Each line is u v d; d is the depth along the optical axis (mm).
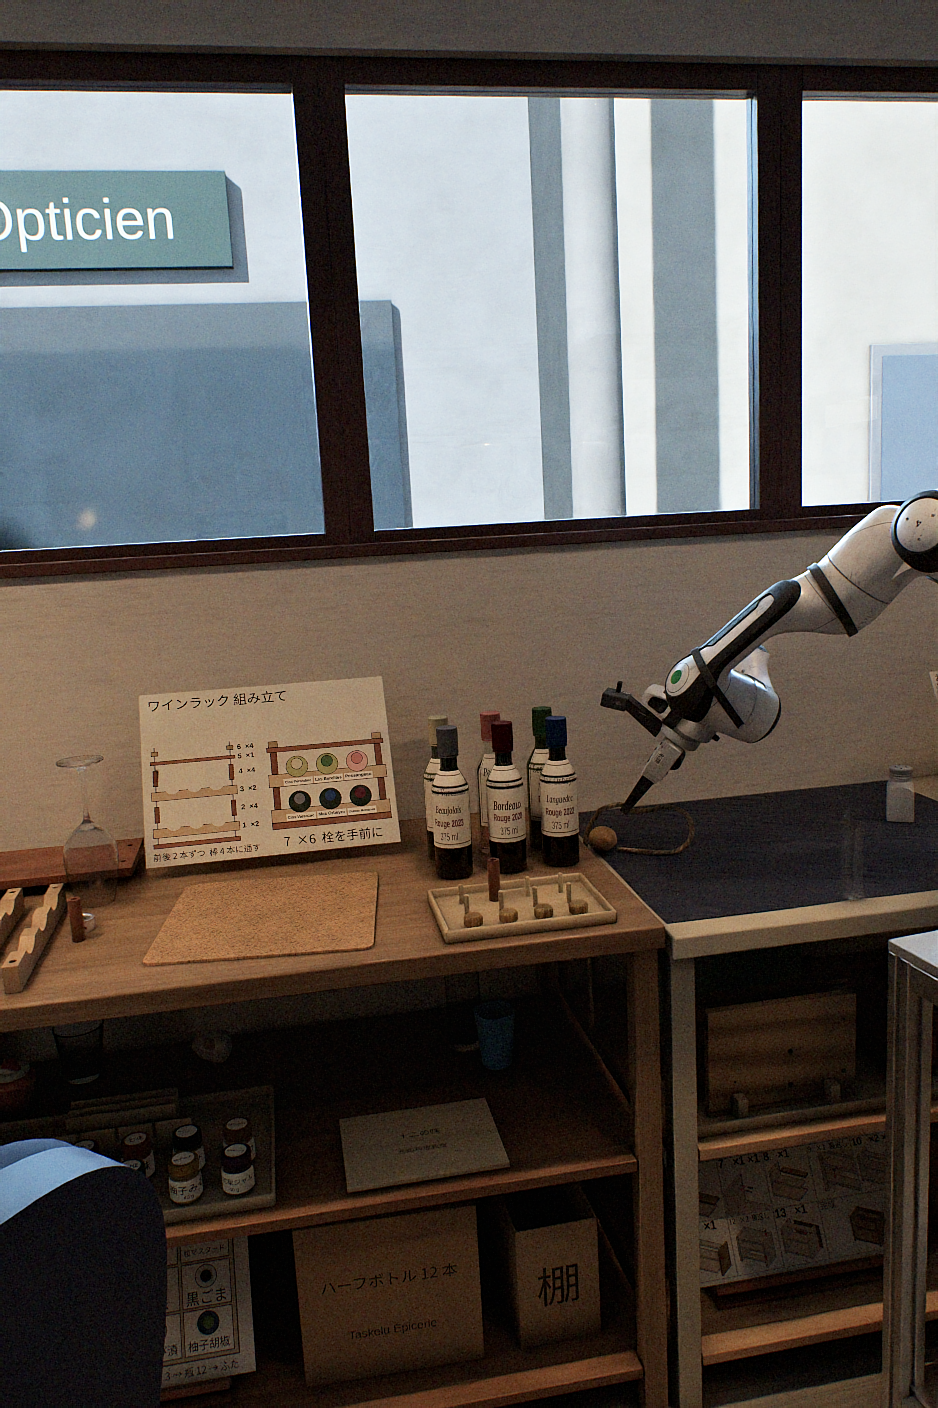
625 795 2109
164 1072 1851
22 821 1907
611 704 1753
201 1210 1453
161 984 1353
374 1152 1563
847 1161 1807
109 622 1880
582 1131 1609
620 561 2031
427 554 1962
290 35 1782
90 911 1627
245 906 1601
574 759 2078
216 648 1920
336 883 1680
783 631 1506
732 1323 1666
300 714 1864
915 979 1348
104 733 1909
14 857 1814
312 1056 1879
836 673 2150
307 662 1954
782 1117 1597
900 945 1369
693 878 1683
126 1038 2005
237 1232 1438
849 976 2076
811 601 1480
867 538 1443
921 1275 1441
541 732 1773
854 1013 1634
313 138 1842
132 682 1903
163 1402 1564
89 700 1895
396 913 1551
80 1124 1631
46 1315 599
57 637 1868
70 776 1910
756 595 2092
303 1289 1560
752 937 1483
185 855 1760
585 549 2015
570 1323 1646
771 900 1574
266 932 1495
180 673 1916
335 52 1815
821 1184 1790
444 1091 1742
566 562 2012
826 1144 1812
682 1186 1552
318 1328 1574
